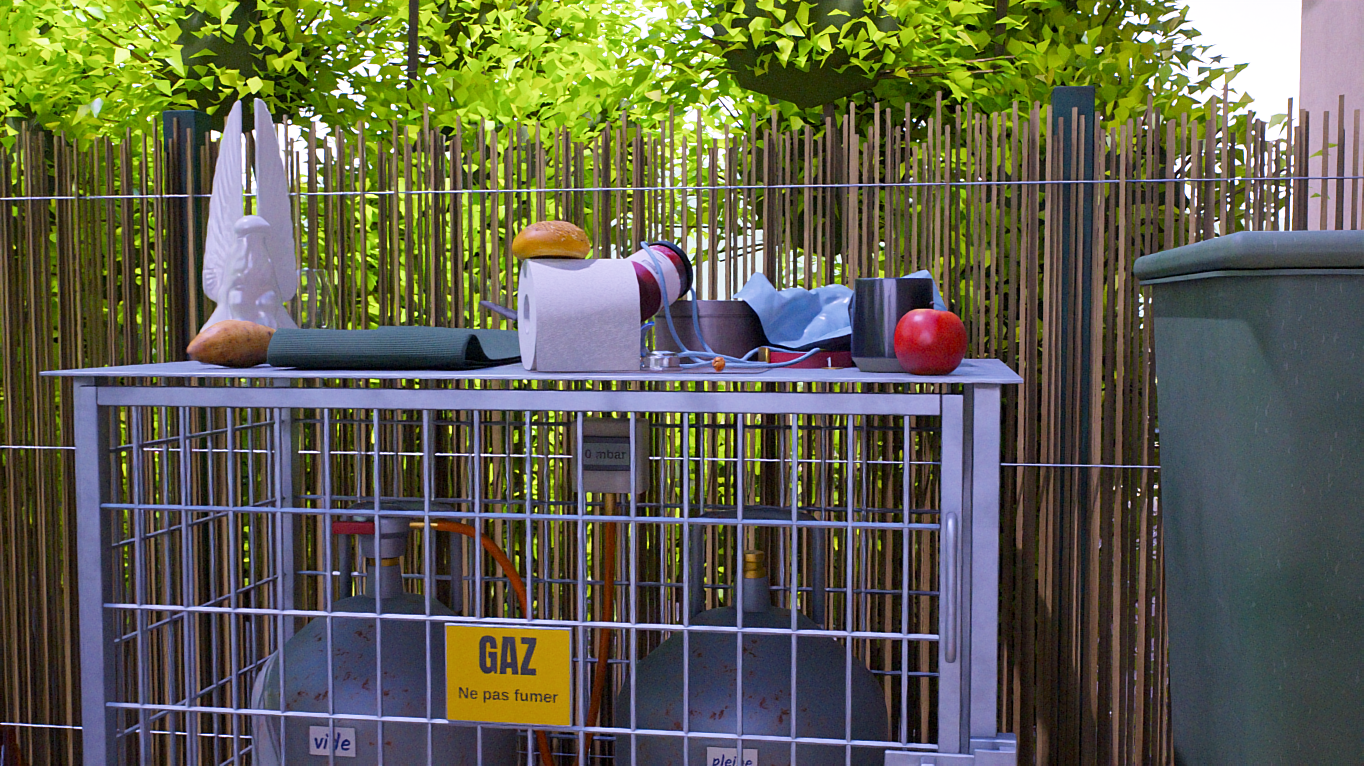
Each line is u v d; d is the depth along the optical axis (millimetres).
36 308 2040
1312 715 1158
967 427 1723
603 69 2735
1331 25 5126
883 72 2165
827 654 1520
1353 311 1119
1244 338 1155
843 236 1838
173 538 2028
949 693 1293
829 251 1835
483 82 2402
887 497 1841
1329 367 1126
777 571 1875
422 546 1959
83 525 1433
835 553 2109
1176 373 1465
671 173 1866
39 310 2036
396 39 2623
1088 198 1793
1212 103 1748
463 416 1933
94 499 1429
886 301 1366
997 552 1292
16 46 2532
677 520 1331
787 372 1387
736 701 1448
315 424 1974
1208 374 1290
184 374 1389
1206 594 1350
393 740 1509
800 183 2418
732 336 1535
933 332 1300
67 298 2028
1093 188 1782
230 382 1734
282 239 1655
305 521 1982
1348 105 4903
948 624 1250
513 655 1362
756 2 2139
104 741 1444
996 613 1295
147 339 2009
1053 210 1784
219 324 1486
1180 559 1493
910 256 2157
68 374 1411
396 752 1510
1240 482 1177
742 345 1543
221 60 2308
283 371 1420
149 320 2007
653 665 1538
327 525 1392
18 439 2057
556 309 1371
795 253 1851
